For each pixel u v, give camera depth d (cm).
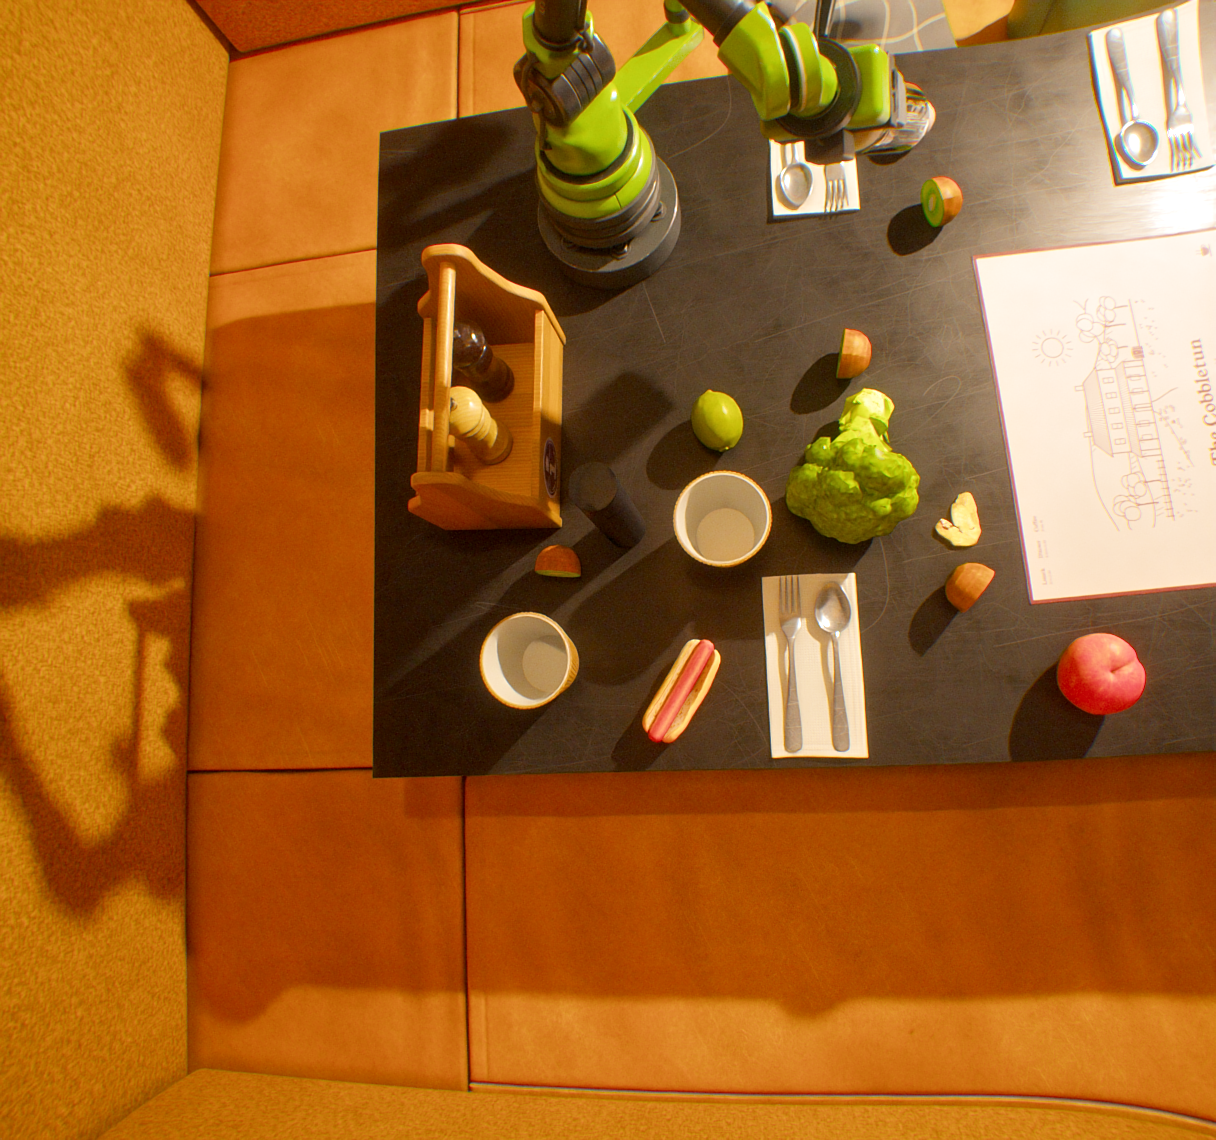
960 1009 111.5
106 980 112.5
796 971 116.2
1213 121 93.5
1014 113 97.9
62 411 112.3
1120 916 109.3
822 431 96.4
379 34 153.7
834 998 114.5
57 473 111.0
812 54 50.8
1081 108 96.5
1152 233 92.8
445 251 82.4
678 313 101.9
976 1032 110.5
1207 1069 105.1
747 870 119.5
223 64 155.3
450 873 126.9
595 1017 120.1
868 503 82.7
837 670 90.7
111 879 115.5
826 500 84.2
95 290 119.3
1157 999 107.0
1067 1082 107.4
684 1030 117.4
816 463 85.1
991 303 95.0
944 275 96.6
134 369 127.6
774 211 100.7
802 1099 113.0
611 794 124.4
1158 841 109.8
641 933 120.9
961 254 96.6
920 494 93.4
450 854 127.3
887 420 90.9
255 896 132.2
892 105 60.6
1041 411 92.2
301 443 143.0
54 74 113.6
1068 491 90.4
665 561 97.5
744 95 104.7
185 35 143.2
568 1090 119.0
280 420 144.5
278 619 138.9
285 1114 110.7
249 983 130.3
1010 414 92.7
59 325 112.1
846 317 98.0
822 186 100.5
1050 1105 107.2
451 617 101.3
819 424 96.6
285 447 143.4
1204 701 84.7
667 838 122.1
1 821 98.0
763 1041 115.4
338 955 128.6
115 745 119.0
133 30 130.0
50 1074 103.1
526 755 97.0
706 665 92.6
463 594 101.5
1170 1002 106.8
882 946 114.5
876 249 98.5
